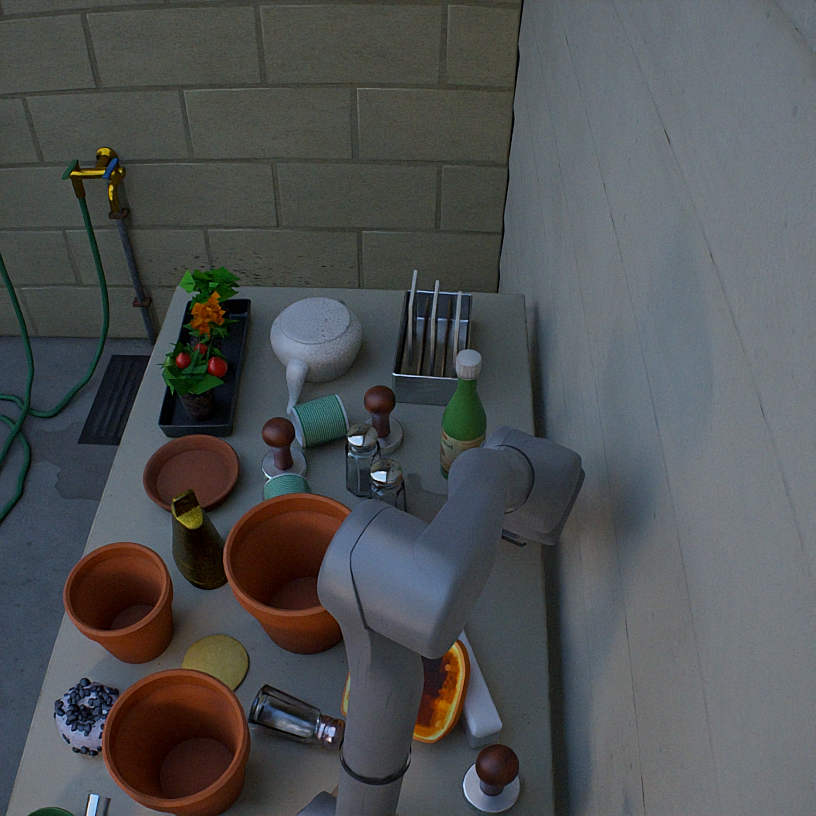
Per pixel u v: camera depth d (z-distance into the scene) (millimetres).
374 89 1841
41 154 1991
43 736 835
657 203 610
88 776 807
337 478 1080
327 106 1878
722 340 466
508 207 1978
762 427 403
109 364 2368
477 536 438
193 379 1066
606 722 695
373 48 1768
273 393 1183
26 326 2429
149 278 2274
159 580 887
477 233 2120
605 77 804
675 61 547
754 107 408
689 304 528
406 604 417
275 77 1827
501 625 935
